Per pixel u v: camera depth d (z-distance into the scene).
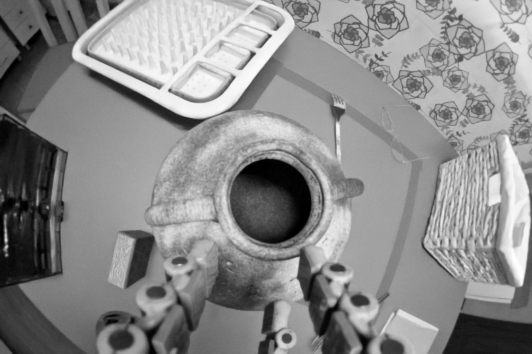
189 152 0.186
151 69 0.281
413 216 0.356
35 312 0.561
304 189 0.287
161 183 0.185
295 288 0.175
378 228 0.332
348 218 0.211
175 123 0.309
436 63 0.306
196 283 0.071
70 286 0.207
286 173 0.295
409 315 0.291
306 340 0.260
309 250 0.102
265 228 0.288
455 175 0.340
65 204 0.239
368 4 0.290
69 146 0.261
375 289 0.302
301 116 0.356
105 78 0.303
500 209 0.187
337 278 0.076
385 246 0.327
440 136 0.447
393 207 0.350
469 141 0.394
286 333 0.107
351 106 0.388
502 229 0.168
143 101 0.308
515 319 0.445
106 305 0.216
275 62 0.379
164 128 0.304
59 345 0.548
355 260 0.309
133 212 0.264
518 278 0.148
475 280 0.285
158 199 0.181
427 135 0.430
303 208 0.286
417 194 0.373
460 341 0.829
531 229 0.368
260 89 0.354
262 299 0.169
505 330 0.477
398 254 0.328
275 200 0.301
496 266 0.191
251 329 0.253
